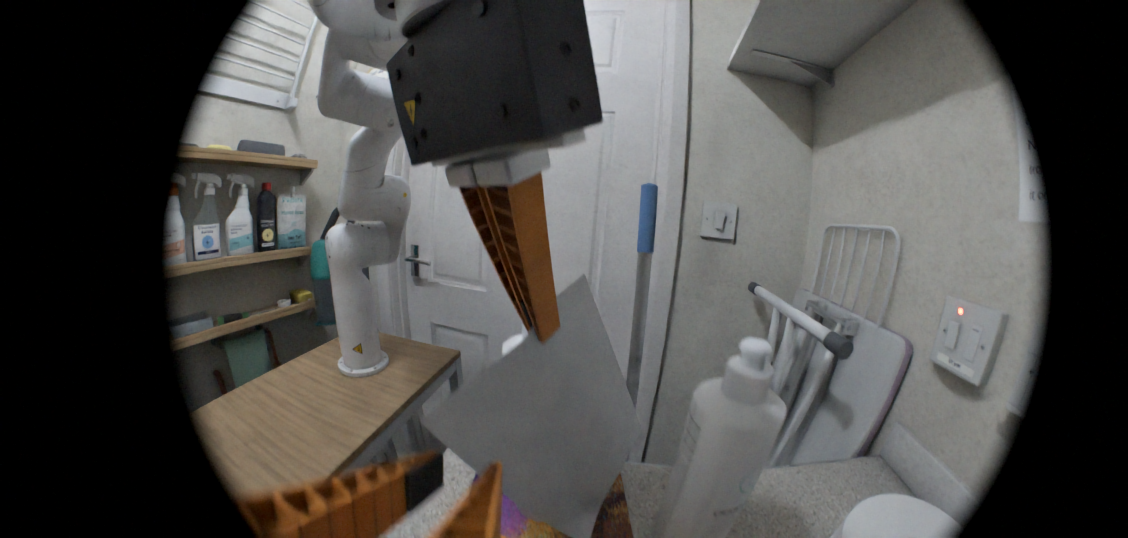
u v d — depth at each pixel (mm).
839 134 492
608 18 706
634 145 746
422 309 911
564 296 199
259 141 476
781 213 655
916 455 203
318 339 795
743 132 641
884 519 122
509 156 111
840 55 412
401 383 482
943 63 186
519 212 129
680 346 735
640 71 713
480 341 897
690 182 678
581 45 91
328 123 728
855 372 363
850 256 465
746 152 648
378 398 416
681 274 711
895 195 335
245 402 249
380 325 879
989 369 138
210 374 343
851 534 122
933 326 242
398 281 873
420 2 70
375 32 171
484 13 69
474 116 96
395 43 207
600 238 799
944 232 234
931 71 212
